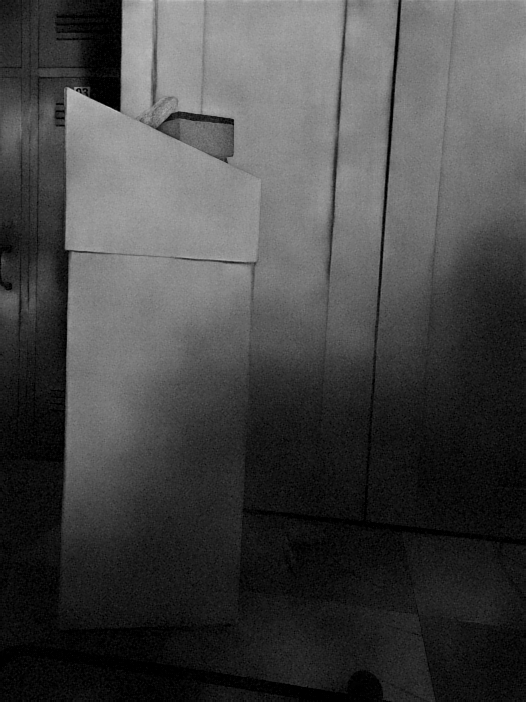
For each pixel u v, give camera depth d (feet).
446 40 3.269
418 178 3.341
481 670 2.169
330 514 3.560
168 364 2.222
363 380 3.471
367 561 3.050
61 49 4.371
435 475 3.462
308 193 3.479
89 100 2.094
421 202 3.347
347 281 3.448
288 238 3.517
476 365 3.380
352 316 3.457
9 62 4.448
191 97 3.534
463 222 3.340
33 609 2.430
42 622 2.337
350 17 3.348
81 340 2.170
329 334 3.487
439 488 3.438
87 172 2.113
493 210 3.309
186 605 2.310
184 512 2.278
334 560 3.039
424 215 3.349
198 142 2.311
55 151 4.434
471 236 3.338
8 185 4.518
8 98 4.469
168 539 2.278
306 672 2.093
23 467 4.453
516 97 3.252
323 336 3.520
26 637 2.232
